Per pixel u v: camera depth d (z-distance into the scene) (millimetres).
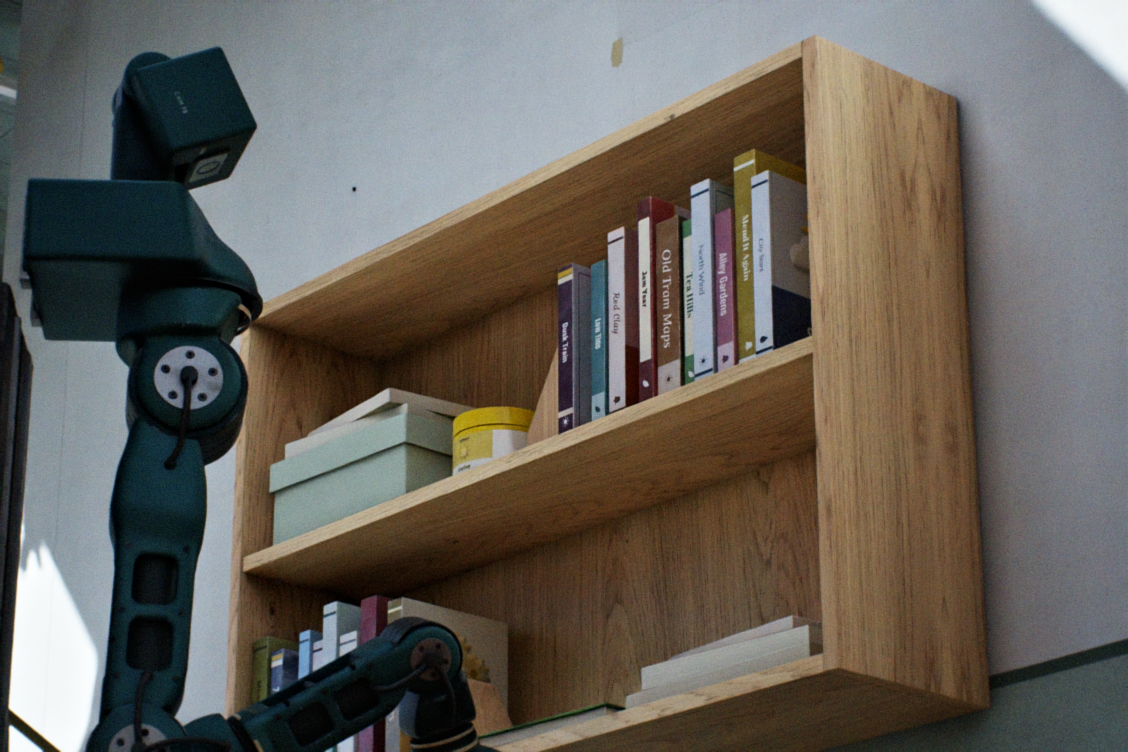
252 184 4003
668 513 3183
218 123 2757
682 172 3145
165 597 2604
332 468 3369
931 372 2868
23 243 2642
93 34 4445
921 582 2769
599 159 3116
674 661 2856
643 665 3154
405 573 3425
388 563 3390
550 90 3550
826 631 2682
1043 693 2746
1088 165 2866
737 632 3057
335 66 3920
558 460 3069
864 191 2877
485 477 3122
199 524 2621
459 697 2626
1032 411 2843
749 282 2917
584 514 3229
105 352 4187
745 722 2836
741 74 2963
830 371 2768
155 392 2643
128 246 2644
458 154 3660
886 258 2871
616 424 2982
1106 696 2690
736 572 3081
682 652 3113
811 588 2992
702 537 3133
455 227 3277
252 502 3460
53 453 4227
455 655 2623
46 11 4577
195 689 3806
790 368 2829
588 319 3128
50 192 2660
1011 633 2794
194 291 2669
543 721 3009
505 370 3461
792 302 2893
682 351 2967
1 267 5988
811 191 2842
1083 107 2890
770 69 2932
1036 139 2927
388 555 3363
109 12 4424
